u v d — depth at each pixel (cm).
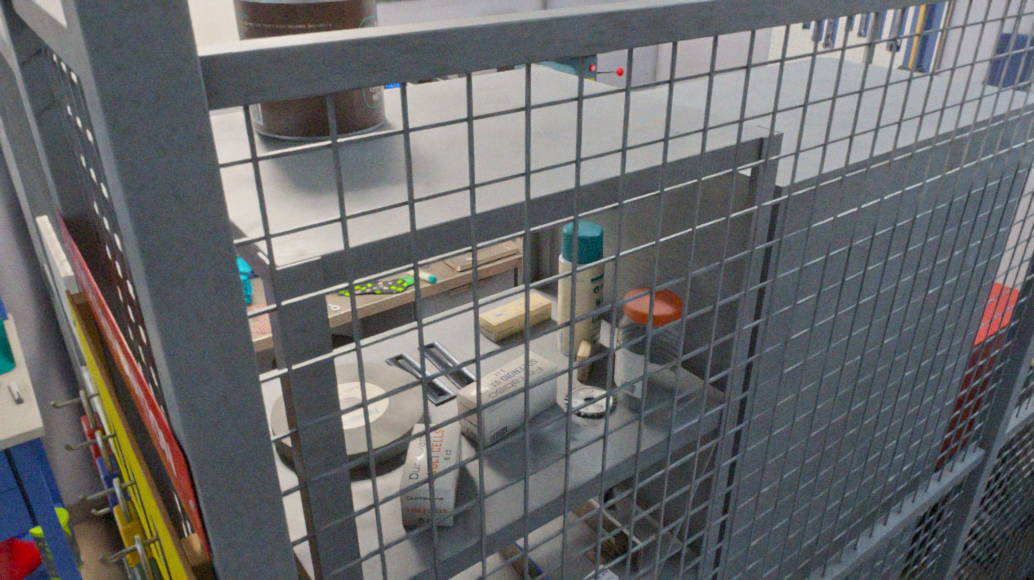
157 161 38.8
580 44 53.9
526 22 50.5
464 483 89.4
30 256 242.6
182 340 43.1
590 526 125.6
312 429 62.1
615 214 117.2
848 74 147.2
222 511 49.0
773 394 109.6
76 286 120.7
